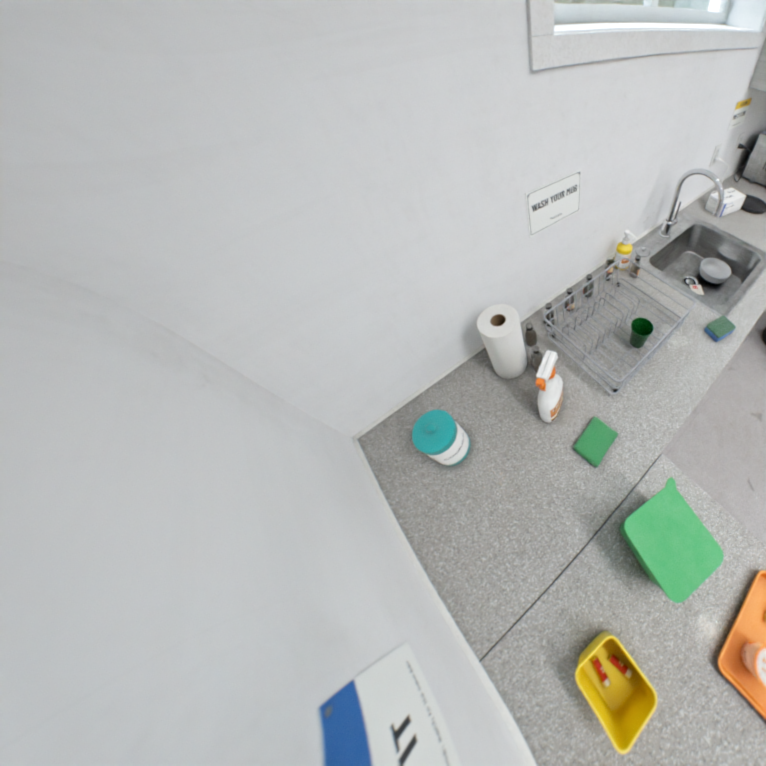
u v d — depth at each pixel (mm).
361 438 773
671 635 522
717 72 1051
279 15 285
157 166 280
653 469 743
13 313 236
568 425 817
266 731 206
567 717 443
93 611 179
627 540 604
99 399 240
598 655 501
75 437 215
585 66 642
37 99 229
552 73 597
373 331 645
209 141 300
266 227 395
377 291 599
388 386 772
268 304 452
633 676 479
